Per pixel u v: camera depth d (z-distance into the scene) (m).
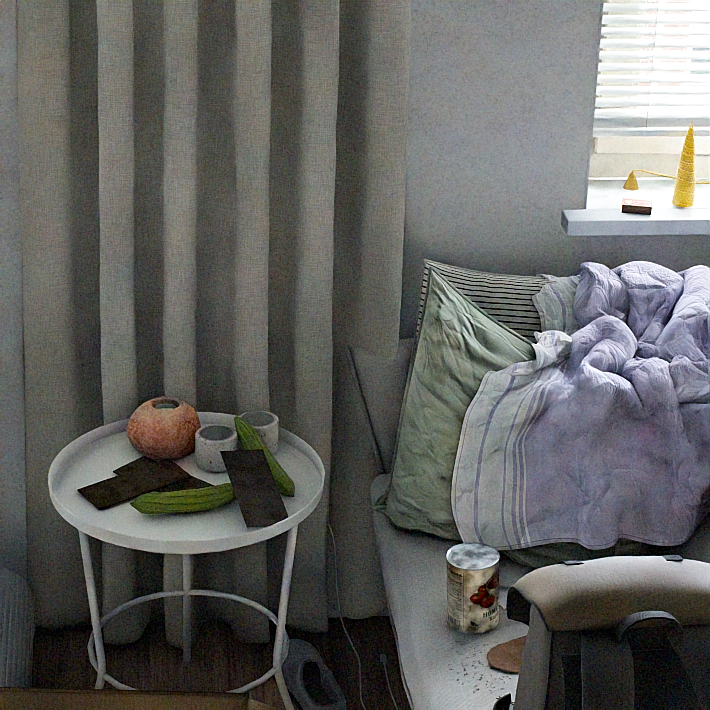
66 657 3.448
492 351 3.022
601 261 3.356
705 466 2.878
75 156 3.129
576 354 2.999
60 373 3.237
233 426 3.209
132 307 3.161
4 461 3.397
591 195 3.380
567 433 2.912
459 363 2.976
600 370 2.972
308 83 3.033
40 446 3.308
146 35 3.061
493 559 2.761
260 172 3.061
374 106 3.084
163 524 2.899
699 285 3.104
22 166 3.105
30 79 3.016
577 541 2.904
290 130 3.133
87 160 3.154
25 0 2.962
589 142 3.259
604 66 3.277
